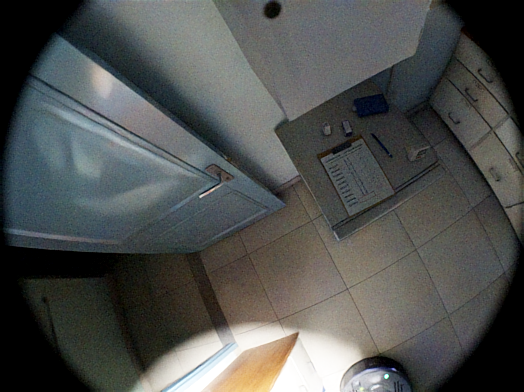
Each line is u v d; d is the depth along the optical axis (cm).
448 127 147.1
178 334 183.2
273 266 171.3
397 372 102.4
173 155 67.4
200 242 171.0
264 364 112.4
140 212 89.2
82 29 33.0
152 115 50.1
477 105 99.6
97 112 40.9
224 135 92.7
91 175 56.4
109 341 174.9
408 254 140.4
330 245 161.2
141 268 214.6
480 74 82.3
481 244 120.8
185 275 194.9
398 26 39.0
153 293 202.5
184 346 178.3
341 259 156.1
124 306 212.3
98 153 51.2
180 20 43.6
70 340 138.6
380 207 79.5
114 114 43.9
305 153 94.2
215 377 116.5
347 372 124.8
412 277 135.3
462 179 136.3
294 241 170.8
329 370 136.6
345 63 45.5
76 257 264.0
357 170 84.8
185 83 61.5
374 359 120.8
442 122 150.3
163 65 52.6
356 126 89.4
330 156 89.8
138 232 104.4
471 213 128.7
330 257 159.1
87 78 33.1
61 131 39.2
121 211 81.4
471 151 125.7
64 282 166.3
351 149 87.5
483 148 111.8
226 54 58.7
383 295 139.4
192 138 64.7
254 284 172.7
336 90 53.7
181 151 67.6
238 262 181.4
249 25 29.4
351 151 87.3
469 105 106.5
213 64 60.0
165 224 111.1
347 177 85.6
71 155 46.4
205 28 48.5
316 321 150.3
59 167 47.0
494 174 110.4
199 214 120.7
